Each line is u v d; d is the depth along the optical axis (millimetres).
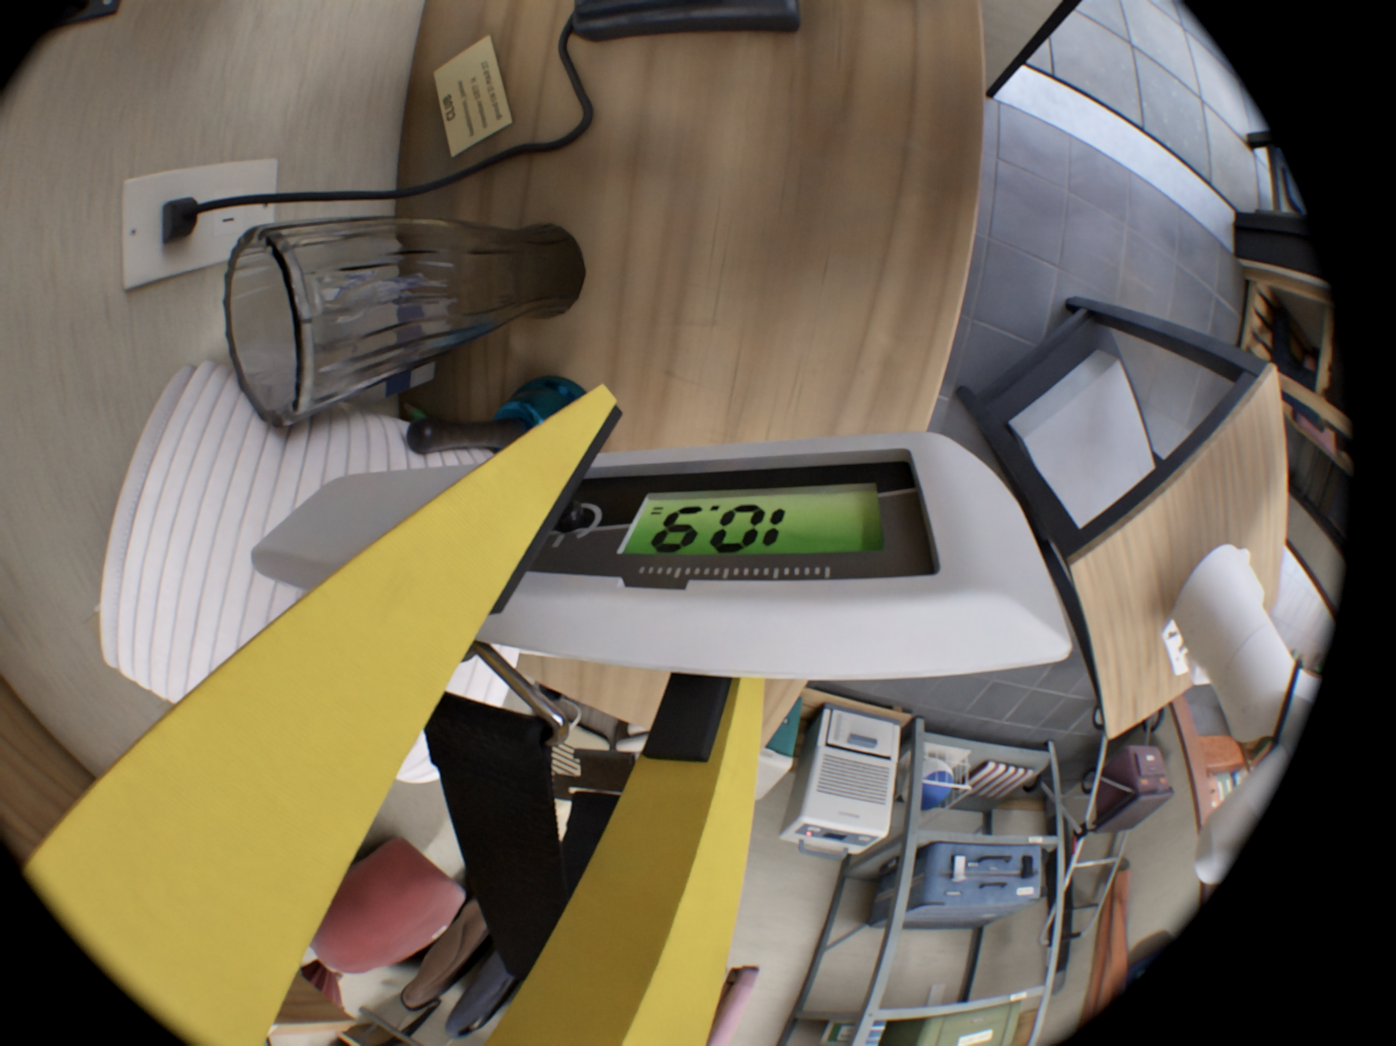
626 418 322
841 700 1345
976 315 816
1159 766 508
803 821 989
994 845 765
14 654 73
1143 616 284
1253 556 154
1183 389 544
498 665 64
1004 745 1165
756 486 57
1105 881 445
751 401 281
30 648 90
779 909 1018
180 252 172
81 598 142
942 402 931
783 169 215
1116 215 514
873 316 229
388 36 228
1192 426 549
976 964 536
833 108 186
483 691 196
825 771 1126
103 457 159
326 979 240
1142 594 281
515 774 65
